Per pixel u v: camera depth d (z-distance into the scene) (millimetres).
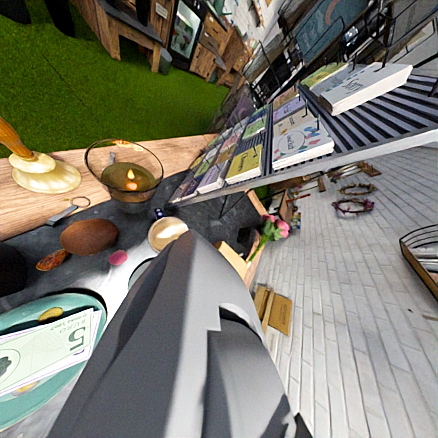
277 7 2557
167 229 324
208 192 224
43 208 197
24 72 772
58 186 207
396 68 108
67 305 184
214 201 488
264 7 2400
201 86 2349
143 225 294
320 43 355
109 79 1156
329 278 898
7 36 760
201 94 2255
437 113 76
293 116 198
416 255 653
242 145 278
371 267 796
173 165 403
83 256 213
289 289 1011
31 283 170
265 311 933
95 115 985
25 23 824
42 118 772
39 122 761
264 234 591
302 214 1793
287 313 855
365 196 1340
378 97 120
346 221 1222
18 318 153
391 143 83
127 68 1316
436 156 1185
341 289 801
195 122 1891
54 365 155
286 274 1144
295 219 1659
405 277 665
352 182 1694
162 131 1408
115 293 227
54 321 171
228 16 1940
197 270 54
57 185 206
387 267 746
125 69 1300
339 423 451
